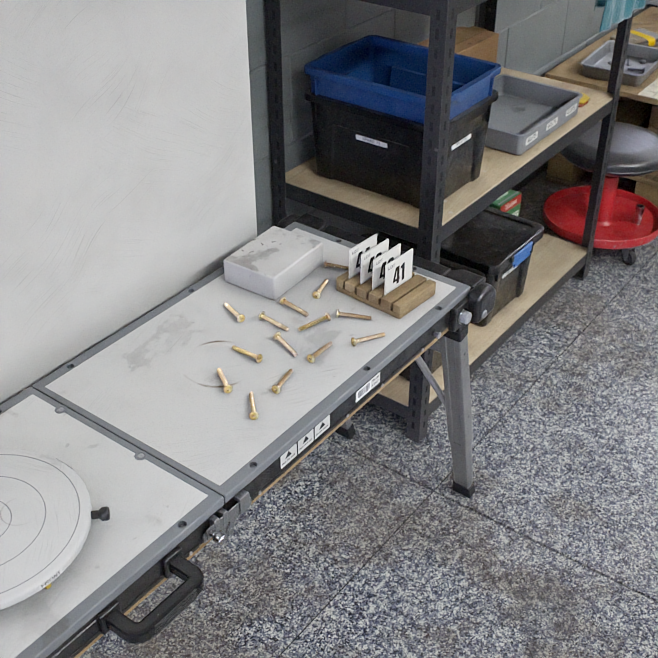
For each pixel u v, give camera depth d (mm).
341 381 1613
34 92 1460
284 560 2163
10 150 1461
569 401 2613
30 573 1237
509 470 2396
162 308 1790
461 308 1823
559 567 2144
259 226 2398
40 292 1608
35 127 1483
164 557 1330
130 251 1747
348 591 2092
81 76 1521
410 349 1736
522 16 3158
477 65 2231
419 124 2086
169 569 1336
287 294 1828
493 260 2588
